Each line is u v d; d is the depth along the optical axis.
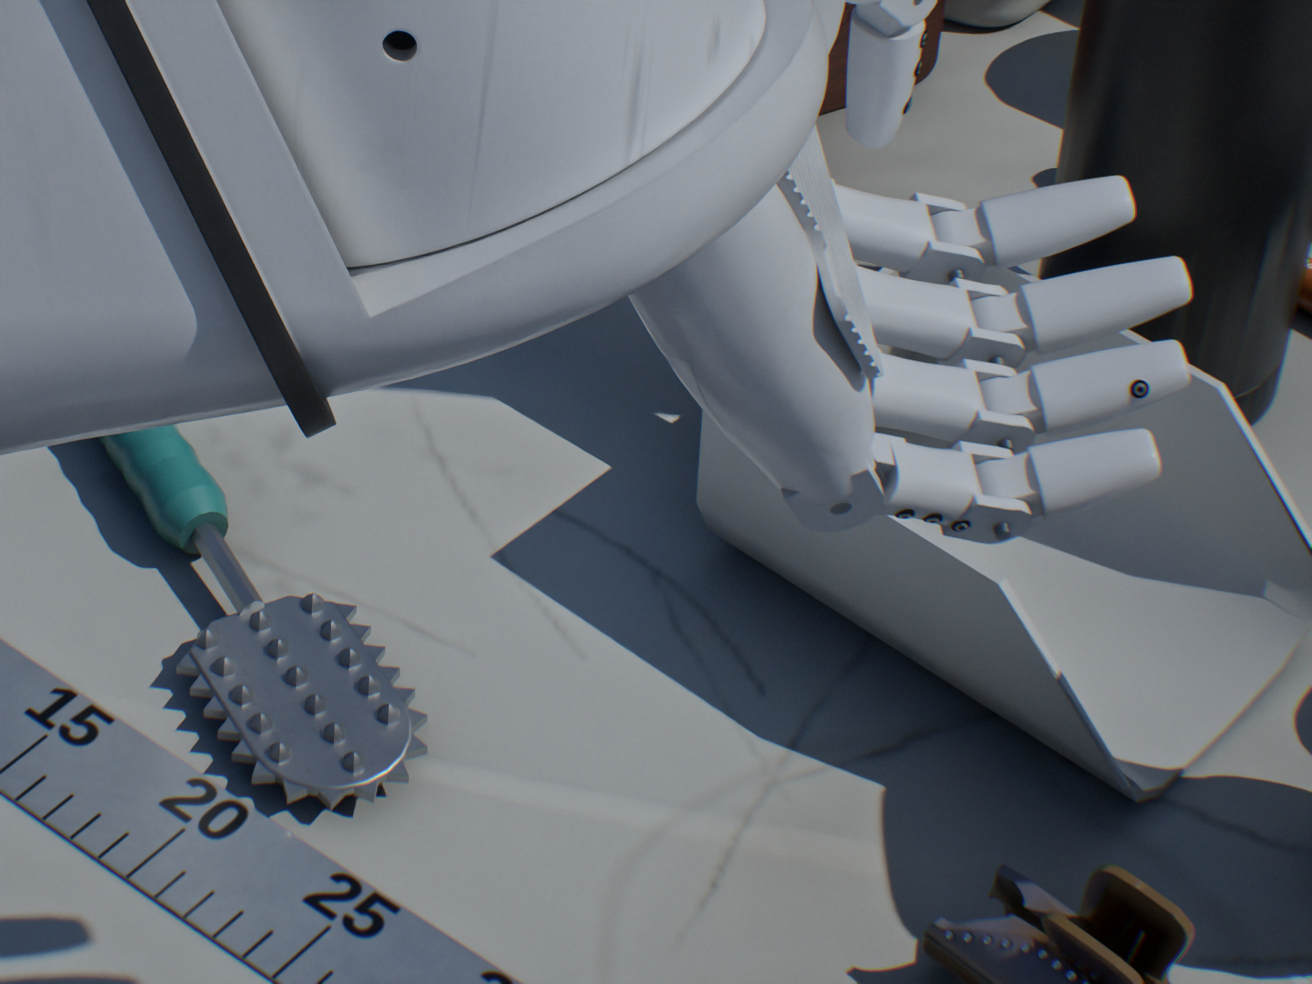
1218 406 0.901
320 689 0.879
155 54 0.365
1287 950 0.825
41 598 0.916
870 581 0.876
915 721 0.888
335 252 0.375
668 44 0.386
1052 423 0.617
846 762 0.876
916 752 0.879
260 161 0.370
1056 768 0.875
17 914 0.827
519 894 0.838
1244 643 0.905
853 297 0.559
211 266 0.375
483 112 0.379
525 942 0.825
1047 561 0.932
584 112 0.381
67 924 0.825
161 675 0.895
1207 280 0.931
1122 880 0.778
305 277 0.376
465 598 0.922
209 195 0.370
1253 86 0.887
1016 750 0.880
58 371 0.380
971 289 0.633
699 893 0.839
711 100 0.391
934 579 0.856
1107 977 0.767
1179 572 0.921
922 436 0.968
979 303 0.635
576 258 0.380
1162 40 0.888
